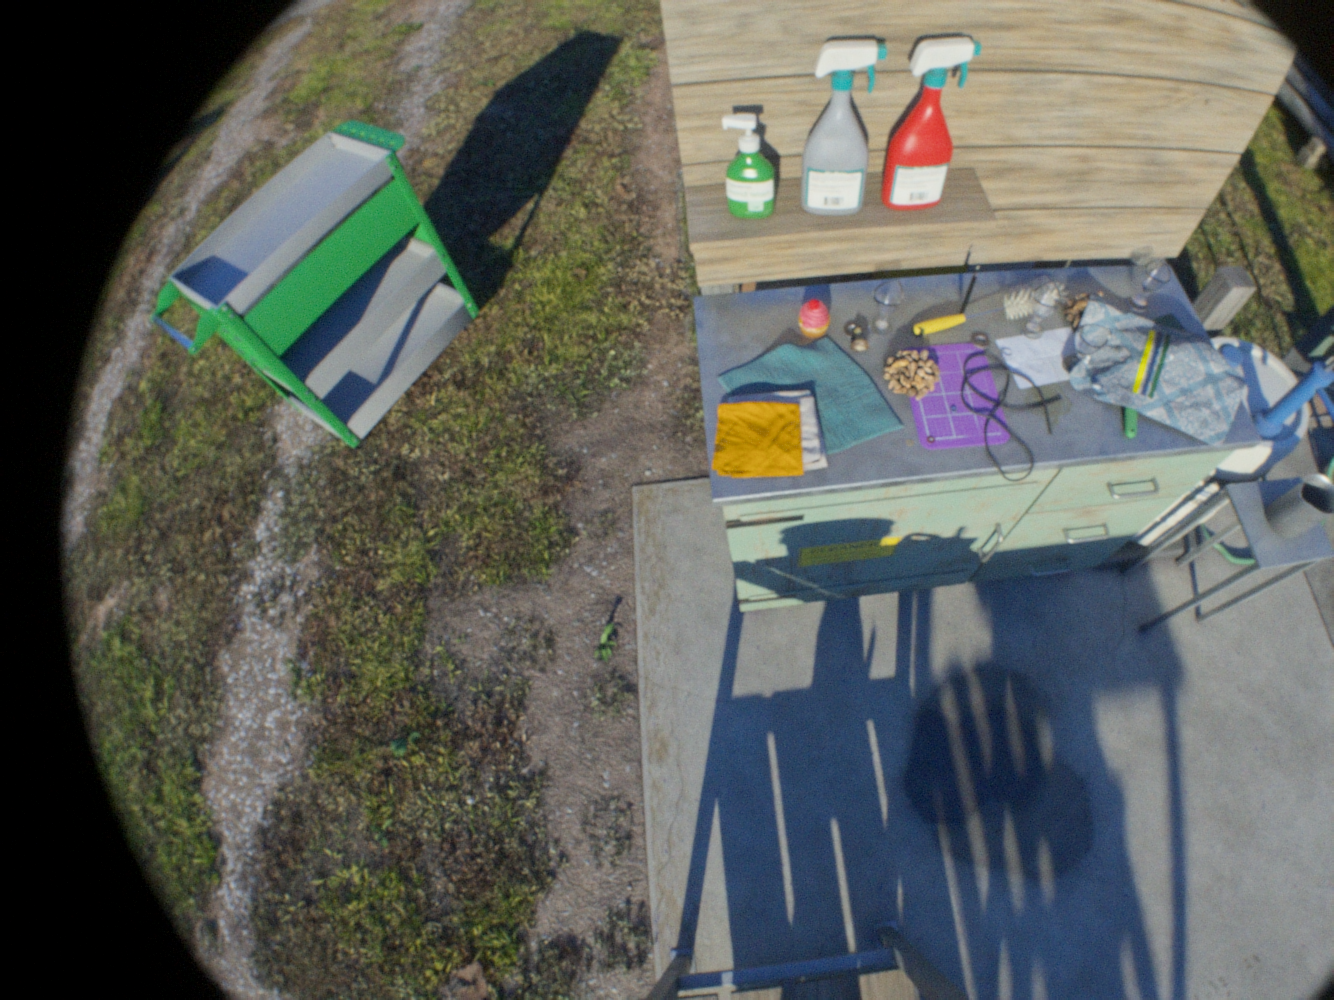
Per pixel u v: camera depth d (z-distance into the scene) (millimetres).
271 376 1916
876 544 1442
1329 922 1510
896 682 1833
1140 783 1705
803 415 1172
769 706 1806
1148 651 1863
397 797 1694
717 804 1698
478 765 1736
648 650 1874
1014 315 1294
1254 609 1914
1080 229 1234
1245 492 1444
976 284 1330
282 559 1998
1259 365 1516
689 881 1618
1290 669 1830
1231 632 1884
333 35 3589
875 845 1653
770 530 1302
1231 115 991
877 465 1145
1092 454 1154
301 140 3008
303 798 1685
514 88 3097
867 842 1657
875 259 1261
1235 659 1848
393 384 2131
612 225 2628
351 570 1973
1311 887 1559
